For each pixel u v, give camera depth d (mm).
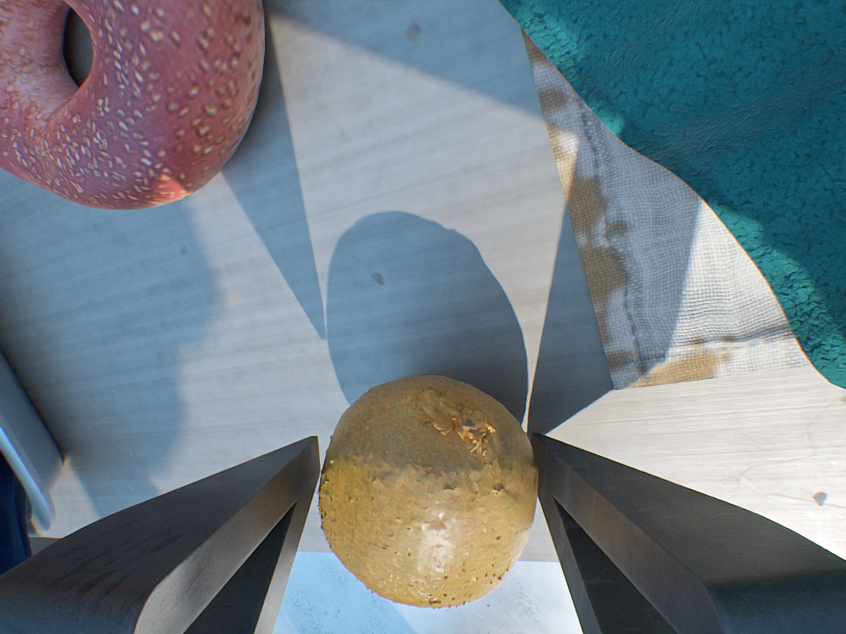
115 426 213
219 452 196
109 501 237
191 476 208
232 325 170
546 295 129
